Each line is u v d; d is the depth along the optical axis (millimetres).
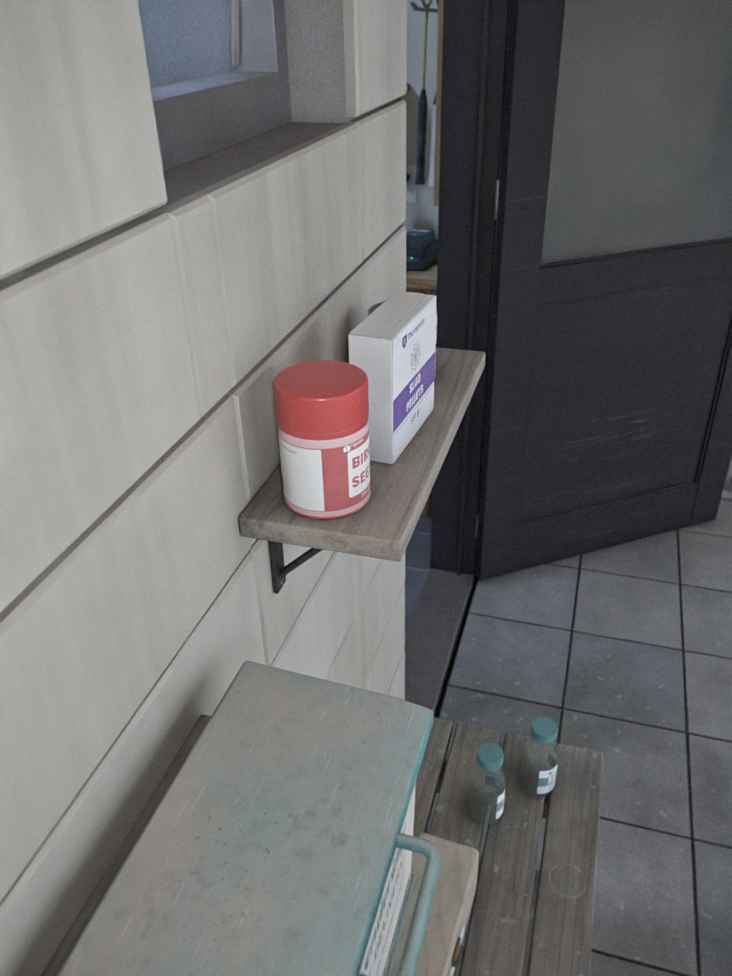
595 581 2471
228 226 579
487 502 2322
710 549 2597
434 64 2410
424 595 2428
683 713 2017
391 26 889
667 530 2667
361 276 905
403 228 1062
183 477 564
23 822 440
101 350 452
